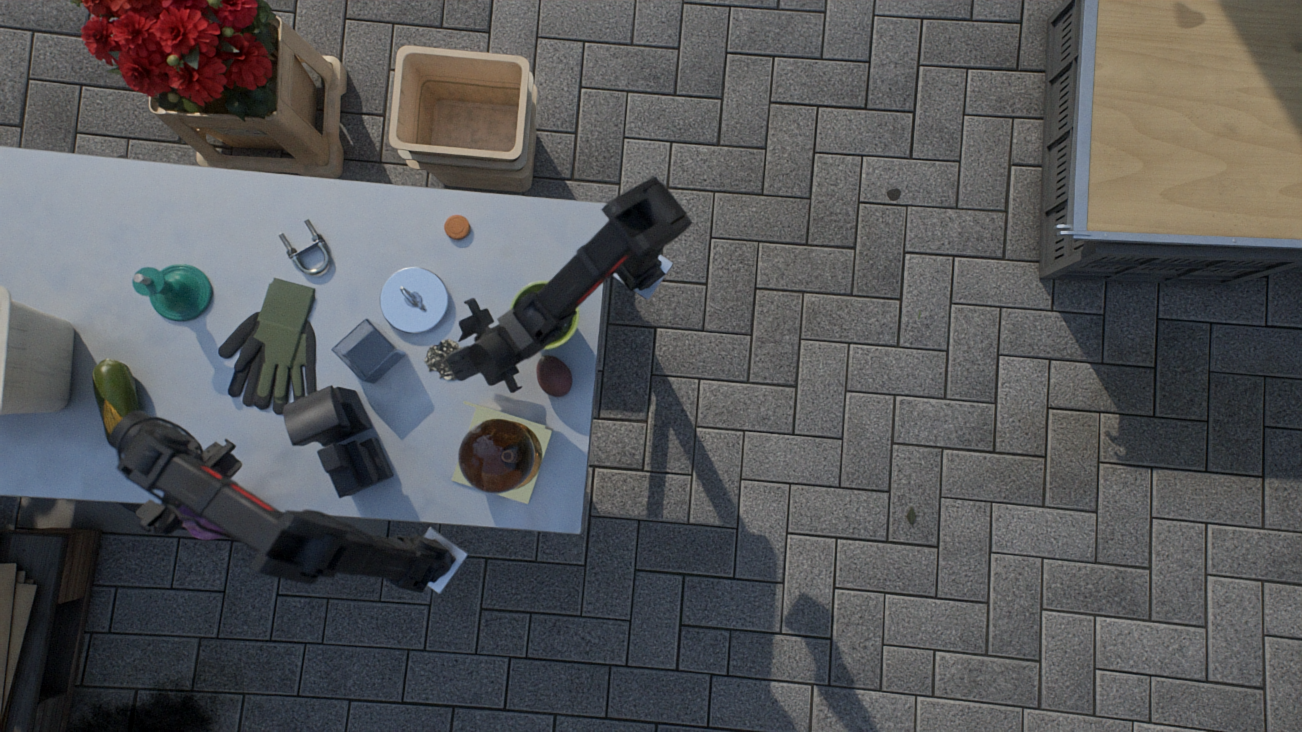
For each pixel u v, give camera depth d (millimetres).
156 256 1916
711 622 2353
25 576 2220
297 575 1465
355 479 1735
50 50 2495
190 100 2278
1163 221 2101
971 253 2437
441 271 1911
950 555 2366
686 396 2406
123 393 1840
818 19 2497
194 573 2371
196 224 1922
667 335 2421
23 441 1883
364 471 1767
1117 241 2106
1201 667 2340
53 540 2237
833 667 2343
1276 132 2117
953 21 2495
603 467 2395
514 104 2321
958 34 2490
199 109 2315
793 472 2387
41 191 1929
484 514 1865
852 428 2396
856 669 2342
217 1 1901
